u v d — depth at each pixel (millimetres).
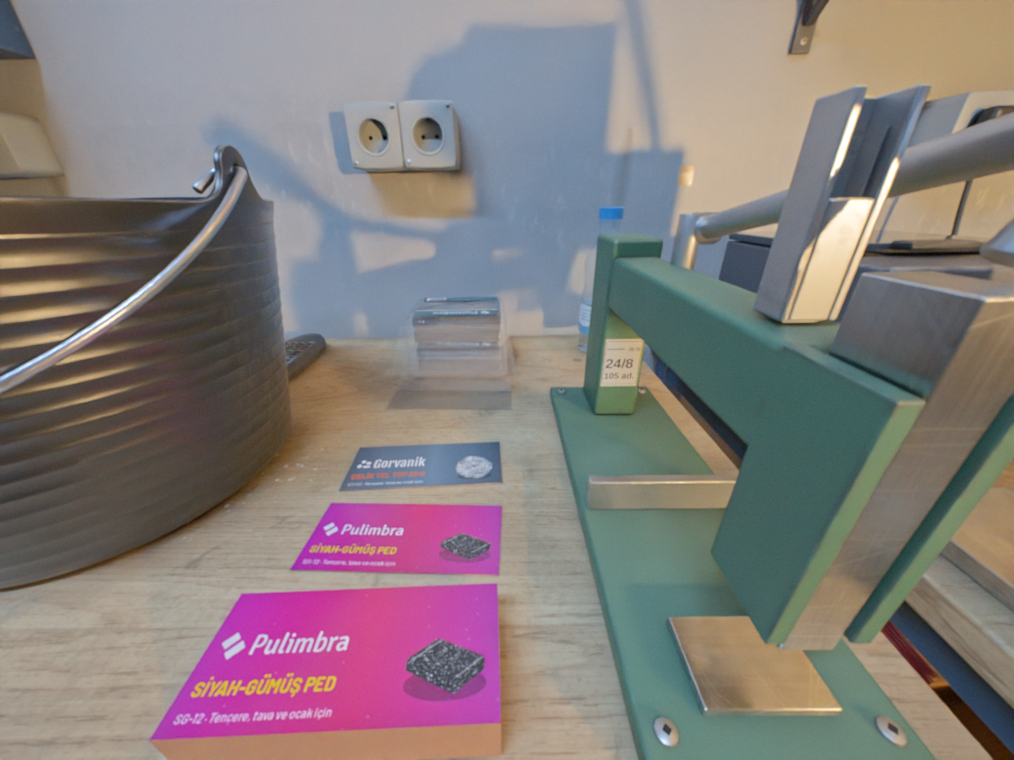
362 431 388
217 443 269
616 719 170
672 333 205
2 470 190
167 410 232
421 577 236
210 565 246
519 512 284
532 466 333
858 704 163
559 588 228
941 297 87
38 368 167
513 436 376
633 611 201
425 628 179
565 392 431
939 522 107
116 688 184
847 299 336
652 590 212
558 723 169
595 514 263
